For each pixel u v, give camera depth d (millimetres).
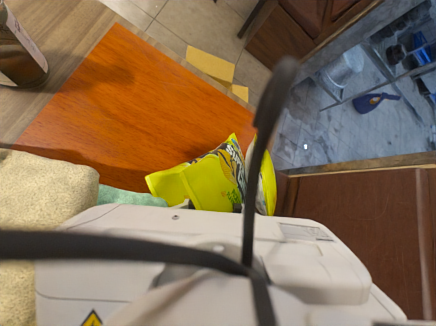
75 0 239
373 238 411
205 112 307
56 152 203
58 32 224
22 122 195
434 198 380
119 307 79
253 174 57
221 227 124
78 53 231
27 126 197
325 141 1719
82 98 223
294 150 1476
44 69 196
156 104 267
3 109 190
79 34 235
